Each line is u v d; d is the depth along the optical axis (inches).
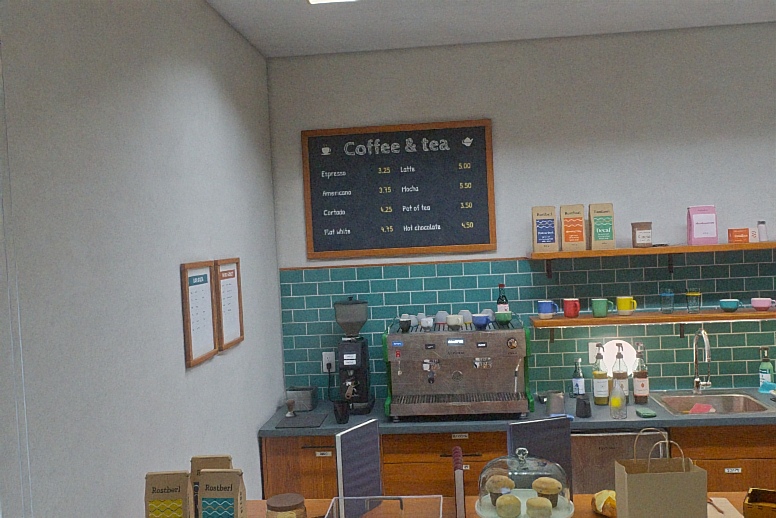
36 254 69.62
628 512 74.18
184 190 109.48
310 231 163.79
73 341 75.64
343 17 136.68
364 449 94.52
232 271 130.19
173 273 103.66
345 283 164.25
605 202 158.92
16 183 66.91
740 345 157.30
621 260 158.77
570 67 158.43
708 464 136.14
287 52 159.97
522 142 159.95
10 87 66.67
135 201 92.17
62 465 72.47
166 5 105.66
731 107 155.85
